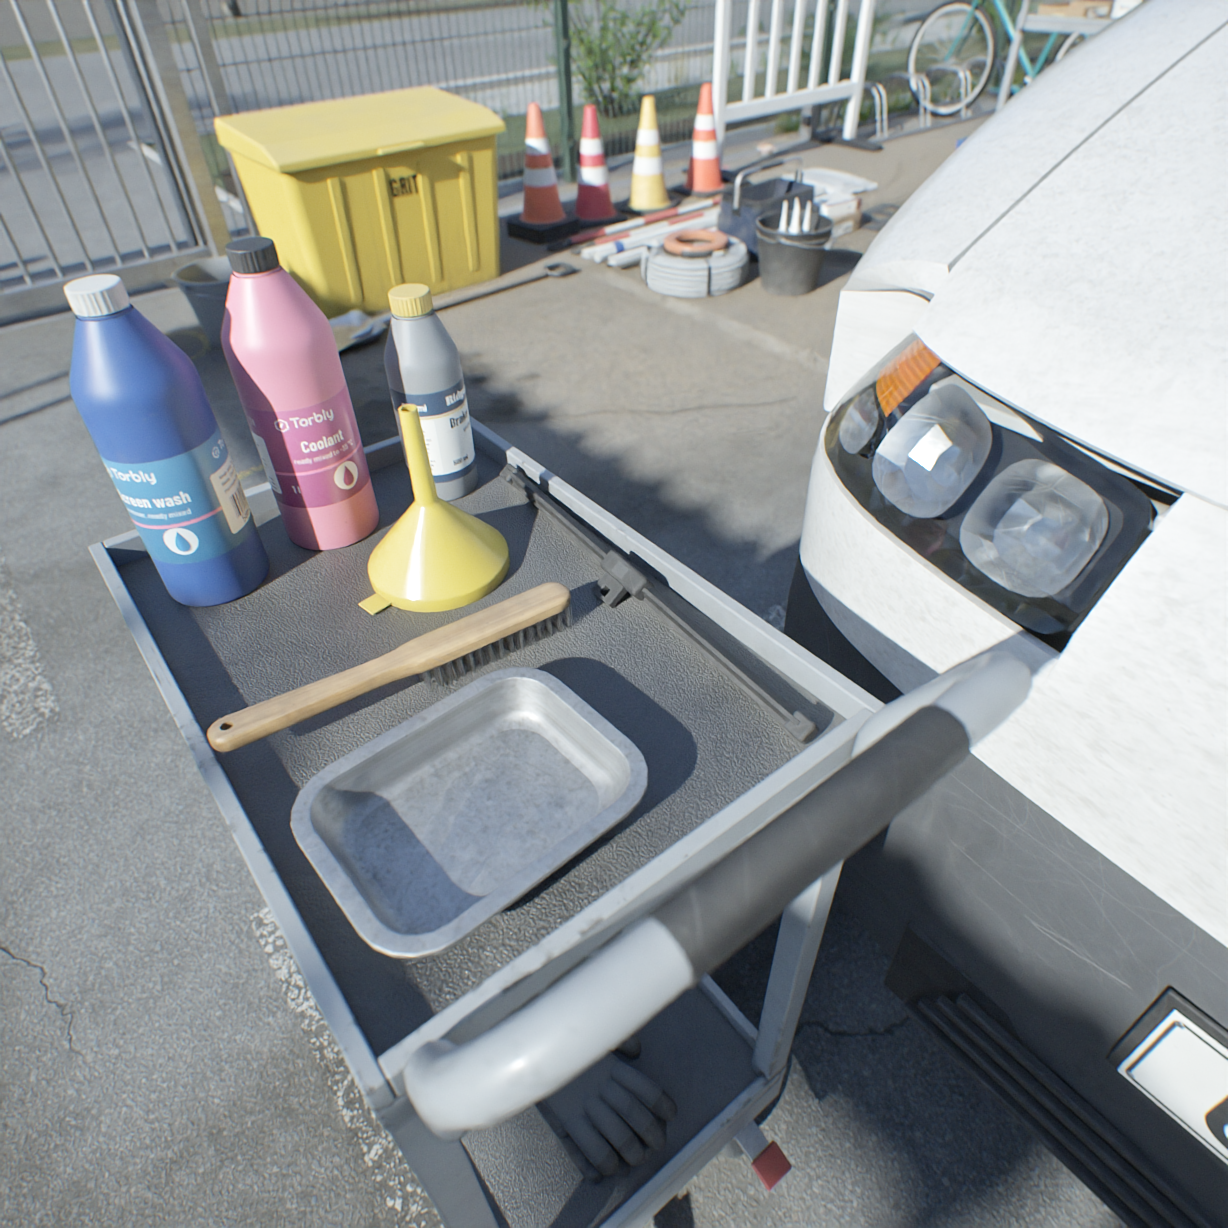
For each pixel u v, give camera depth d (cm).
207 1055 118.0
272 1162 107.6
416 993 43.3
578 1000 26.7
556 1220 85.3
